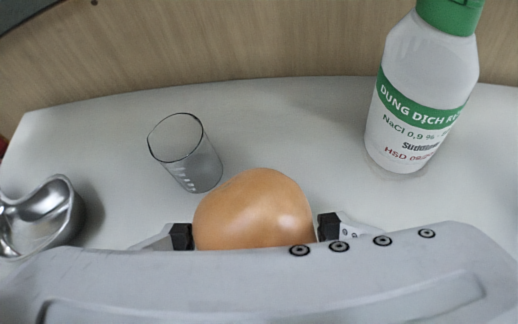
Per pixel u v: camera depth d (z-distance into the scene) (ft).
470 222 0.674
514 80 0.856
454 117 0.542
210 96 1.087
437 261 0.258
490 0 0.591
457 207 0.708
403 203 0.754
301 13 0.816
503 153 0.753
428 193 0.752
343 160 0.859
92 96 1.240
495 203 0.679
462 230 0.307
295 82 1.054
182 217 0.848
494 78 0.885
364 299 0.230
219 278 0.281
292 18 0.838
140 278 0.278
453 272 0.232
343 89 1.002
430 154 0.693
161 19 0.857
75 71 1.075
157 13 0.833
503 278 0.192
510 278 0.187
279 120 0.974
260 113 1.003
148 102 1.137
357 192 0.799
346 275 0.268
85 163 1.033
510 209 0.653
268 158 0.906
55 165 1.065
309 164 0.871
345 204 0.787
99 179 0.978
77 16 0.808
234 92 1.076
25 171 1.093
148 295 0.249
